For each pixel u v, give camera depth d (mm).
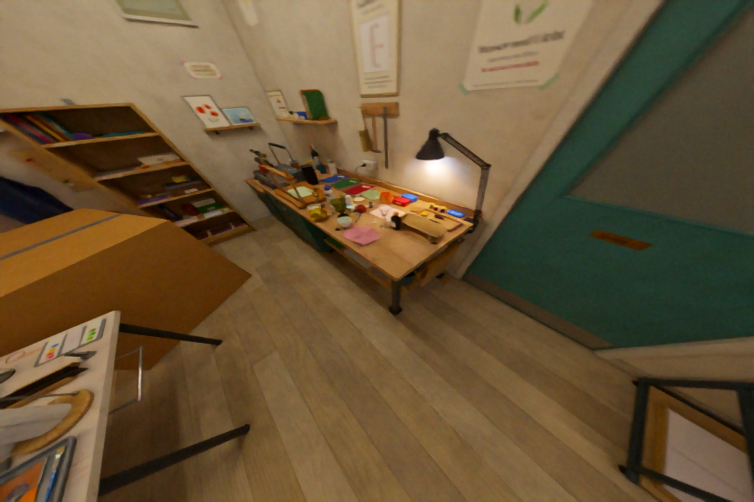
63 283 826
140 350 731
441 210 1112
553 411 941
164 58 1381
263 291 1622
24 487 431
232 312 1474
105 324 758
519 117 677
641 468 742
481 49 630
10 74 1097
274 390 1065
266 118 1977
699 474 722
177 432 947
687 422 832
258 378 1115
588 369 1071
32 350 689
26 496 422
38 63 1126
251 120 1886
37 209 1373
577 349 1154
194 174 1872
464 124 814
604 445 846
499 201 931
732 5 362
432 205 1142
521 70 599
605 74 495
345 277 1702
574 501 736
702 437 795
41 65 1134
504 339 1220
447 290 1539
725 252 559
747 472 721
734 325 647
